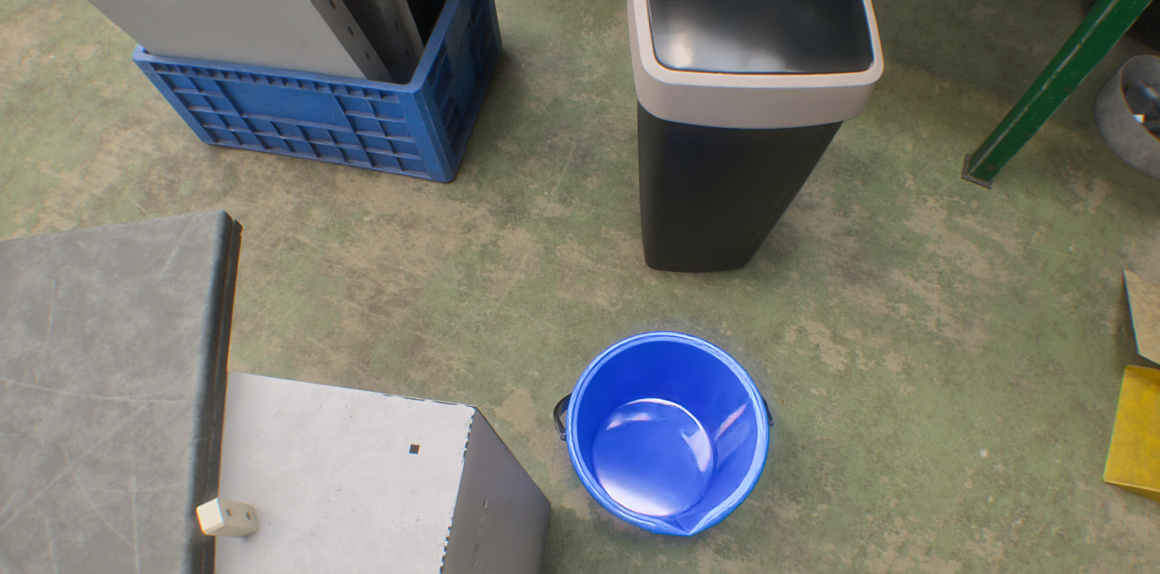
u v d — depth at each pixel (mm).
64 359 395
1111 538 1028
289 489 392
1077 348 1164
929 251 1245
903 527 1047
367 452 401
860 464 1089
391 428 407
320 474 396
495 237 1265
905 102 1388
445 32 1107
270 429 407
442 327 1193
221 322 422
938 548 1033
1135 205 1287
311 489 392
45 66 1480
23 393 385
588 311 1203
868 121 1367
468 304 1211
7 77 1474
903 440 1104
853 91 708
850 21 724
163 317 405
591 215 1283
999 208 1283
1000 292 1210
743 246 1114
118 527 354
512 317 1200
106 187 1328
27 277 418
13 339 400
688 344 898
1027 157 1333
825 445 1103
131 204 1309
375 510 388
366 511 387
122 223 435
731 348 1172
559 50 1450
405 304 1212
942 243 1252
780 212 1003
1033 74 1425
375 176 1324
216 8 914
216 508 346
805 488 1075
